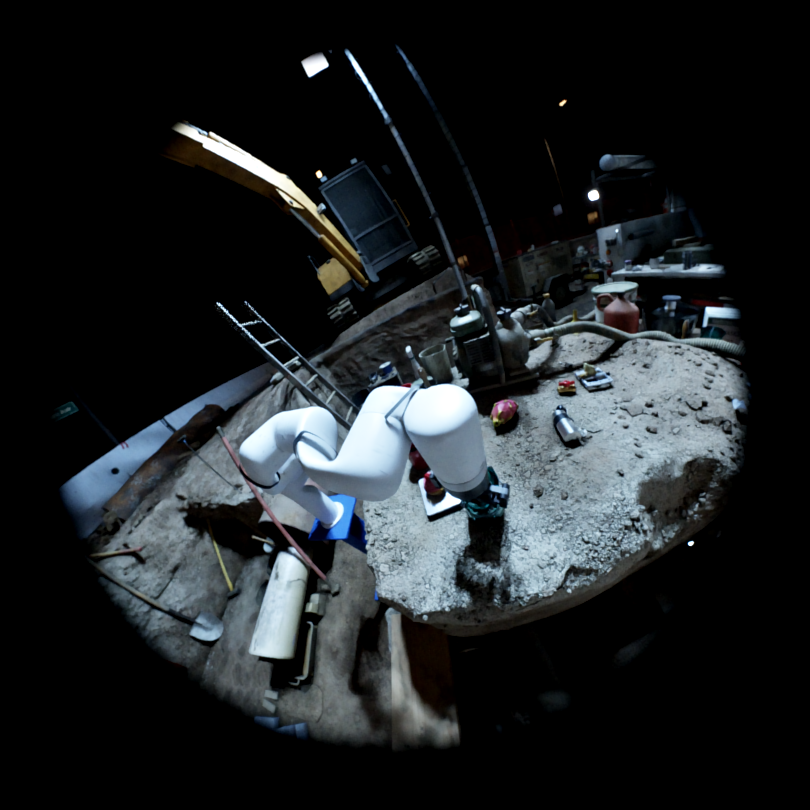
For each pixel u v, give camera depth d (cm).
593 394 50.2
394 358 274.5
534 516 34.5
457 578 31.6
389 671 60.1
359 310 332.9
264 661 71.4
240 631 92.1
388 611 62.6
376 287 317.7
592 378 53.2
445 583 31.7
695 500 19.9
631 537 20.5
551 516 32.0
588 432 41.7
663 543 20.6
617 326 68.7
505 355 69.0
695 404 24.3
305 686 57.2
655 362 40.8
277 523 107.0
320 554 141.4
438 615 27.8
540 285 343.3
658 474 23.4
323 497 69.2
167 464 175.1
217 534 153.0
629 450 30.0
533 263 321.0
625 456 29.5
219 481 157.5
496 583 27.7
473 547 35.5
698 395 24.8
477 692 36.2
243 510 145.1
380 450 17.0
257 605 94.4
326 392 237.1
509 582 26.8
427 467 61.6
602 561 21.3
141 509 118.8
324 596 106.0
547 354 81.0
